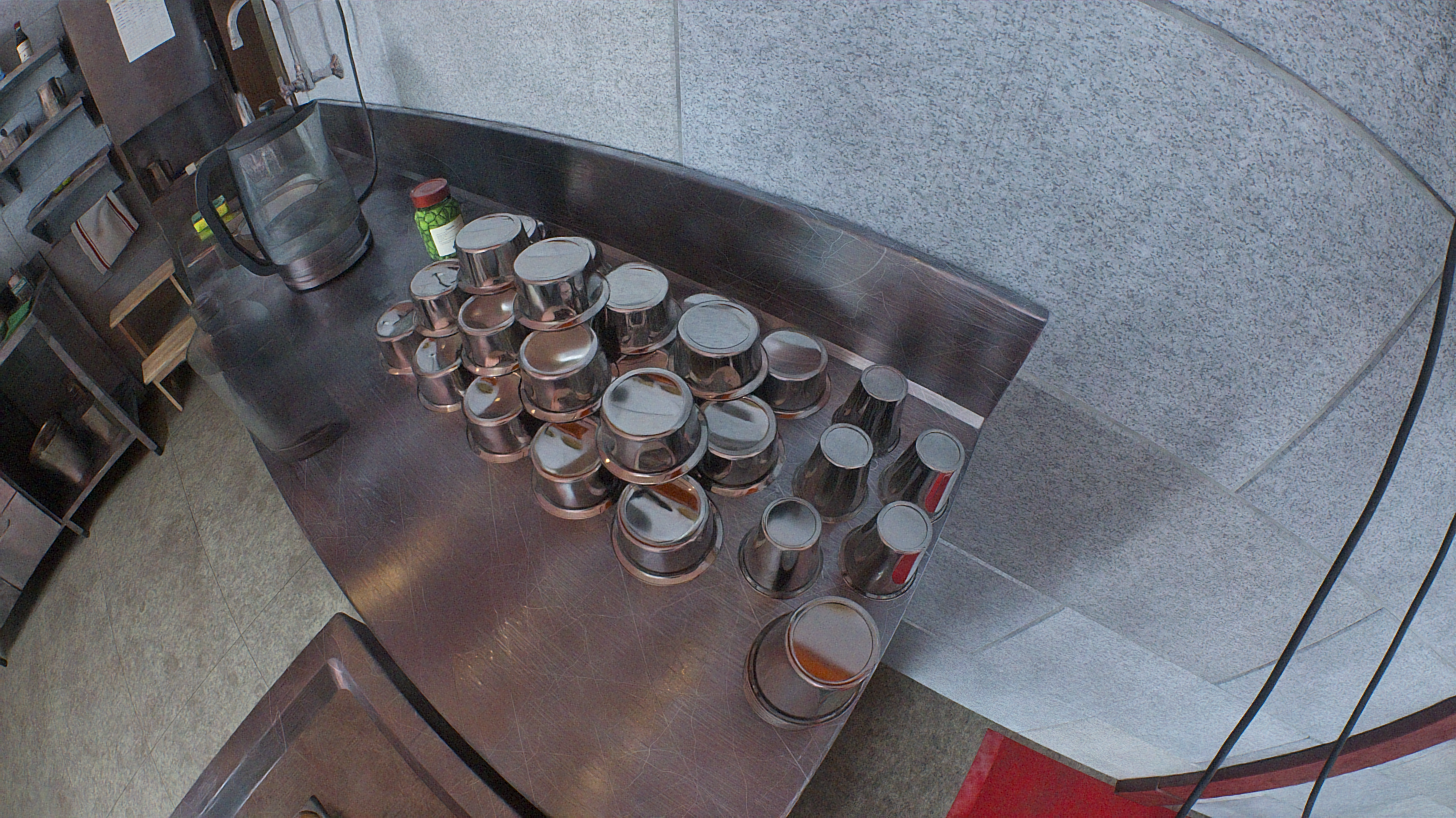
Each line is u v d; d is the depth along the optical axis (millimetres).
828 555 354
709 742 274
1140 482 373
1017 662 712
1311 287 185
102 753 590
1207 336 262
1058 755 876
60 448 911
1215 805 620
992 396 401
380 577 329
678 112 422
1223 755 169
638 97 428
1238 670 399
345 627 315
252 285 579
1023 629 644
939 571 671
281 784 237
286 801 229
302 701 276
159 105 961
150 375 1282
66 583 897
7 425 723
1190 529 359
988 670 791
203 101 1238
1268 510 287
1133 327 301
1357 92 99
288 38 574
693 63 373
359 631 323
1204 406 291
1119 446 369
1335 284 169
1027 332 342
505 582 335
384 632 303
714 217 454
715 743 273
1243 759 476
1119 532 423
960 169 314
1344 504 222
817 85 331
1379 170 110
